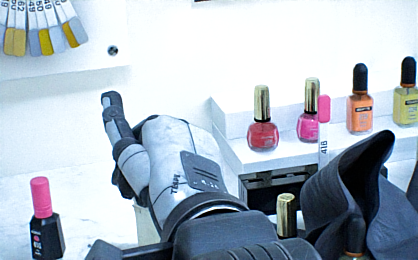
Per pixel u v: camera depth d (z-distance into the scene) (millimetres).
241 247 484
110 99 652
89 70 981
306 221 799
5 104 970
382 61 1075
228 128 980
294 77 1051
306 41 1037
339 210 746
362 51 1062
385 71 1072
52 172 1001
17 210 917
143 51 989
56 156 1009
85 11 935
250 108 979
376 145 759
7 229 879
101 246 489
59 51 919
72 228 874
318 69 1056
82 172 997
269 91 937
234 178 961
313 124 955
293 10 1018
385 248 714
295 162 945
